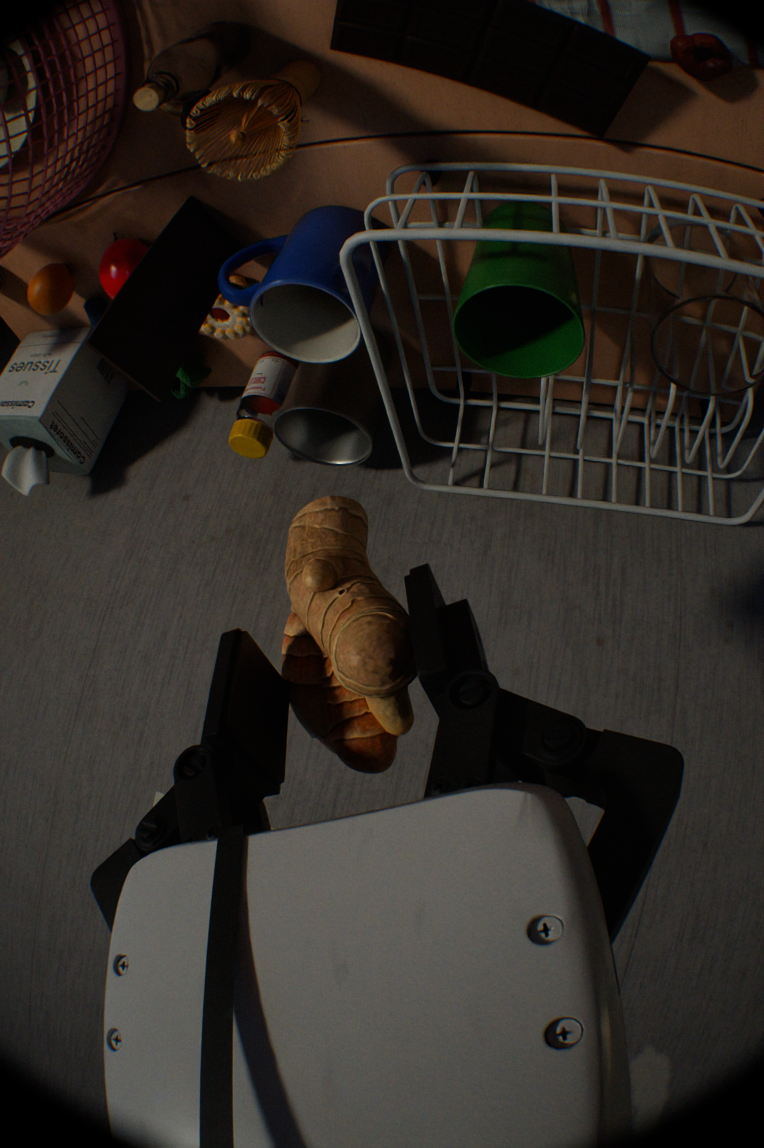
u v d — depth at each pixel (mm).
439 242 354
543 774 111
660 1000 298
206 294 385
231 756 138
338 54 244
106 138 296
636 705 406
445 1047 58
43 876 431
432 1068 55
